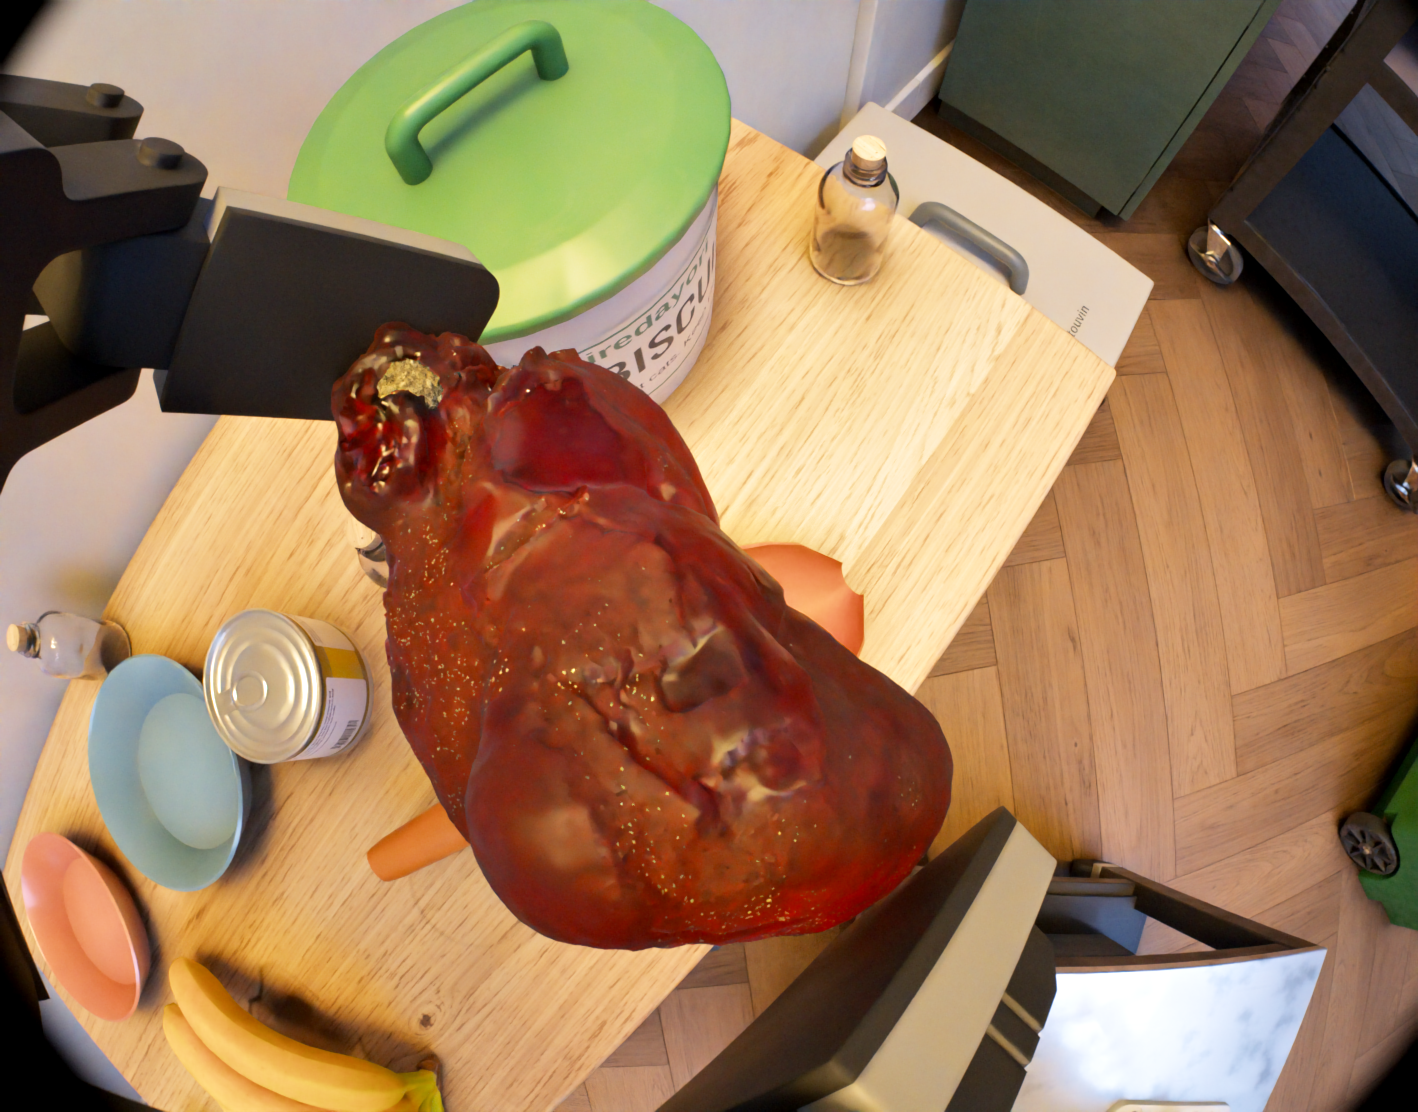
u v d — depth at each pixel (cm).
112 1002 30.3
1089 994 47.7
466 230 24.3
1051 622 112.0
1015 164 128.5
